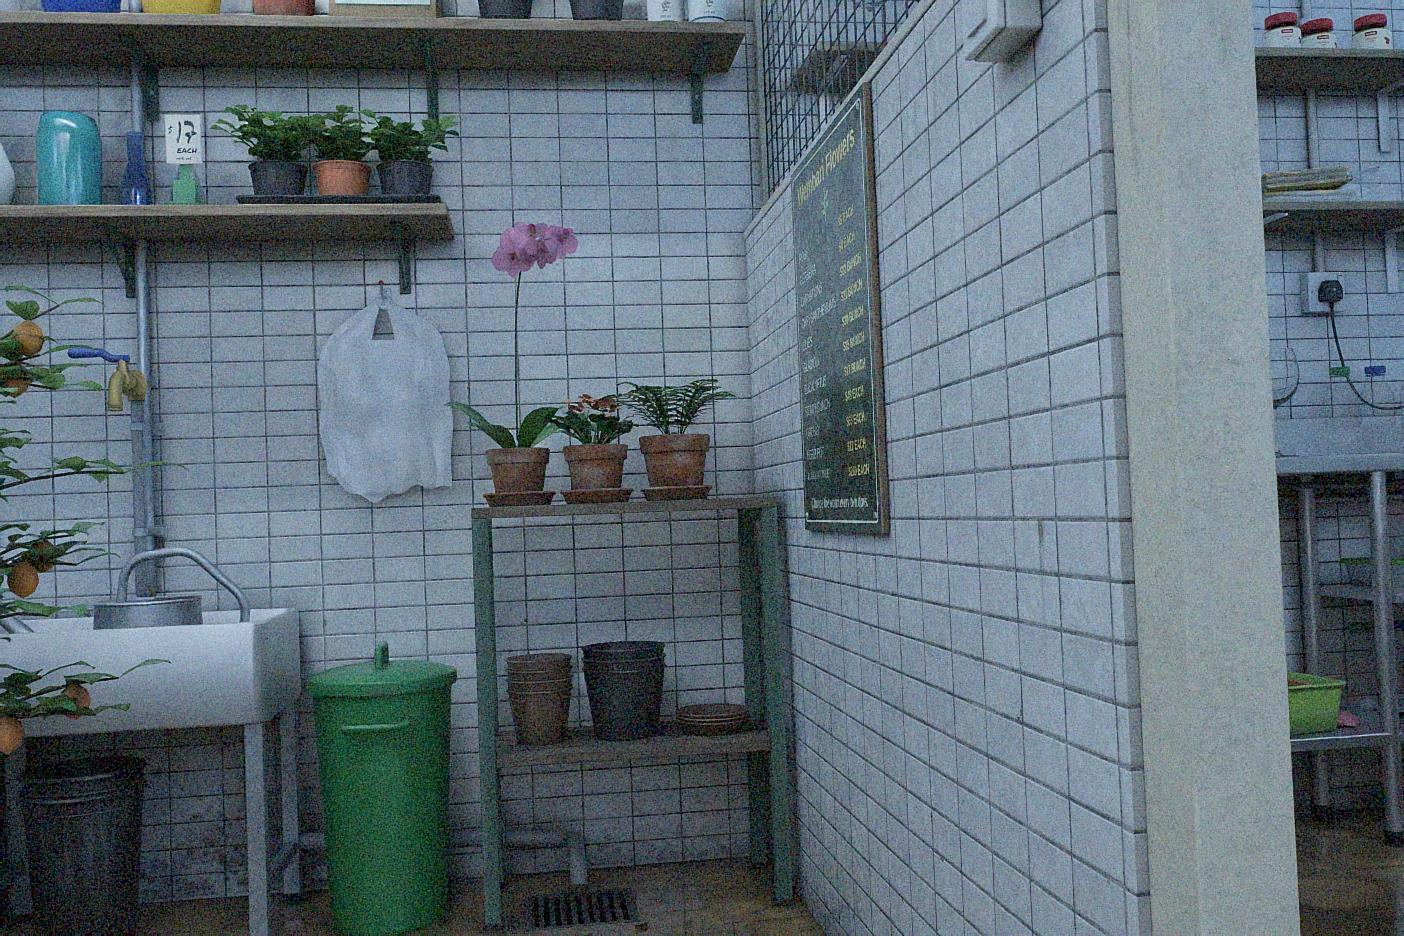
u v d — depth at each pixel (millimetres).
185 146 2292
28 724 2064
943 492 1430
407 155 2384
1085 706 1081
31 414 2424
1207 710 929
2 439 1038
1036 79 1137
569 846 2431
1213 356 939
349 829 2182
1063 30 1078
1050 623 1148
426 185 2395
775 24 2655
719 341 2615
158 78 2478
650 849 2559
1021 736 1225
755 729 2378
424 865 2215
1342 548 2792
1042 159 1130
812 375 2001
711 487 2363
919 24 1457
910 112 1501
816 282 1952
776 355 2340
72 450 2432
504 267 2288
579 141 2589
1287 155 2807
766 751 2324
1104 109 1019
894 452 1614
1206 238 941
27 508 2418
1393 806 2481
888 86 1585
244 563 2469
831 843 2037
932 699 1495
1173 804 957
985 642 1314
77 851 2138
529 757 2211
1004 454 1244
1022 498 1202
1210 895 924
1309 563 2722
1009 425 1228
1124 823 1017
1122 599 1007
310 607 2484
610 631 2563
